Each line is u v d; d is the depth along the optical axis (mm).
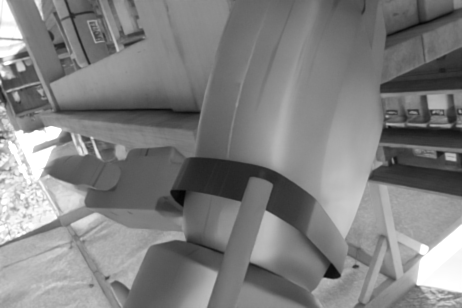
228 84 105
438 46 491
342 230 126
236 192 91
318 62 100
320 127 100
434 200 4049
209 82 111
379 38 174
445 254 3302
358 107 120
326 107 102
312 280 114
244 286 92
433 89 1939
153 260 105
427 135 2204
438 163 2383
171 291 95
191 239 109
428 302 2846
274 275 100
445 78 2073
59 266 4312
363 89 122
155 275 101
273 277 99
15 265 4452
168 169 139
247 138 98
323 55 101
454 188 2094
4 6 3008
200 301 92
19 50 5751
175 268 98
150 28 410
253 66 102
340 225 123
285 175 96
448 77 2075
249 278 94
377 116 142
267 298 92
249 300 91
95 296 3784
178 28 372
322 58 100
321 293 3201
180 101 419
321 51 100
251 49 105
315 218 100
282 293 95
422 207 3986
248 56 104
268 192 84
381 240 2882
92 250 4533
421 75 2253
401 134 2336
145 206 135
